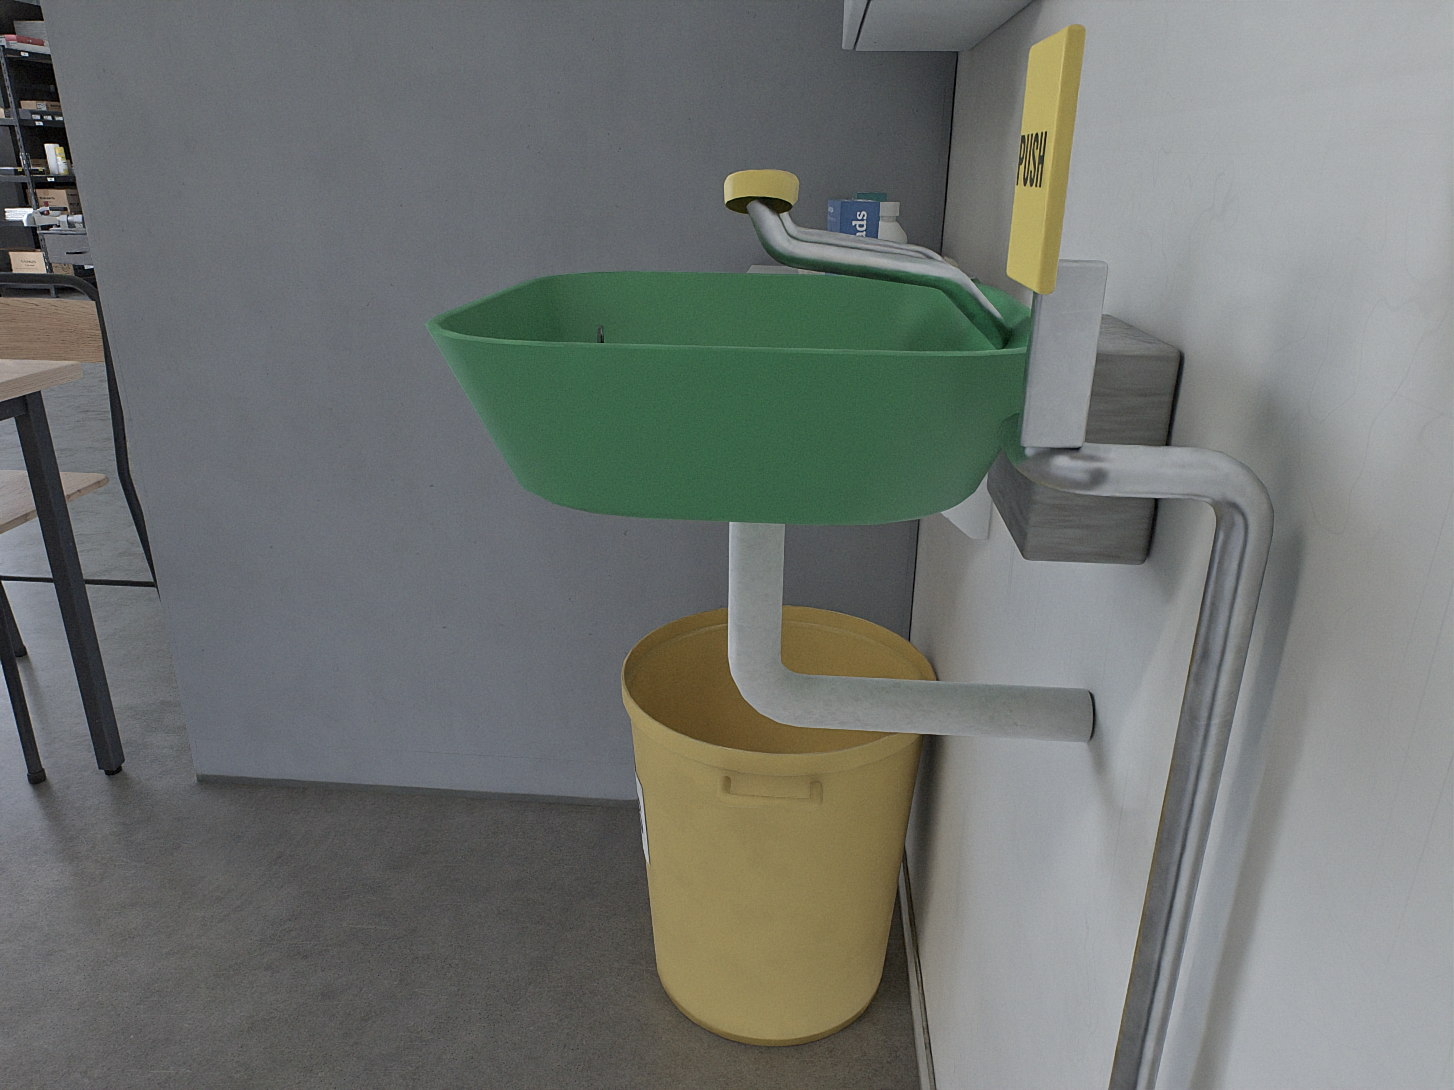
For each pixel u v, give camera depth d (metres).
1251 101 0.407
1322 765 0.332
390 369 1.495
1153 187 0.521
